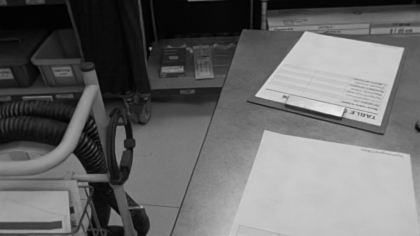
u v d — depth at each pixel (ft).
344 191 1.703
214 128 2.100
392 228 1.540
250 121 2.139
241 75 2.539
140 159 6.199
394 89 2.327
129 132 2.832
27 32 7.349
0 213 2.729
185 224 1.596
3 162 1.786
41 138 2.802
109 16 5.793
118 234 3.664
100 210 3.556
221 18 8.129
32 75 6.893
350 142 1.970
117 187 2.799
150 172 5.955
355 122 2.084
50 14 8.024
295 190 1.717
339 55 2.680
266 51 2.797
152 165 6.078
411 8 6.625
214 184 1.770
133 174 5.933
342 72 2.494
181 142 6.501
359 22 6.234
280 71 2.532
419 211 1.609
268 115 2.177
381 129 2.029
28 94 6.691
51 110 2.953
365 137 1.997
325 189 1.716
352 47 2.771
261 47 2.851
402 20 6.240
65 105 3.009
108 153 2.376
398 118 2.116
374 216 1.589
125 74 6.390
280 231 1.546
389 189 1.704
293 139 1.998
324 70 2.522
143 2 7.651
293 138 2.004
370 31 6.305
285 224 1.572
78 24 5.824
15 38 6.892
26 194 2.726
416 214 1.591
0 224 2.721
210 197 1.708
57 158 1.823
